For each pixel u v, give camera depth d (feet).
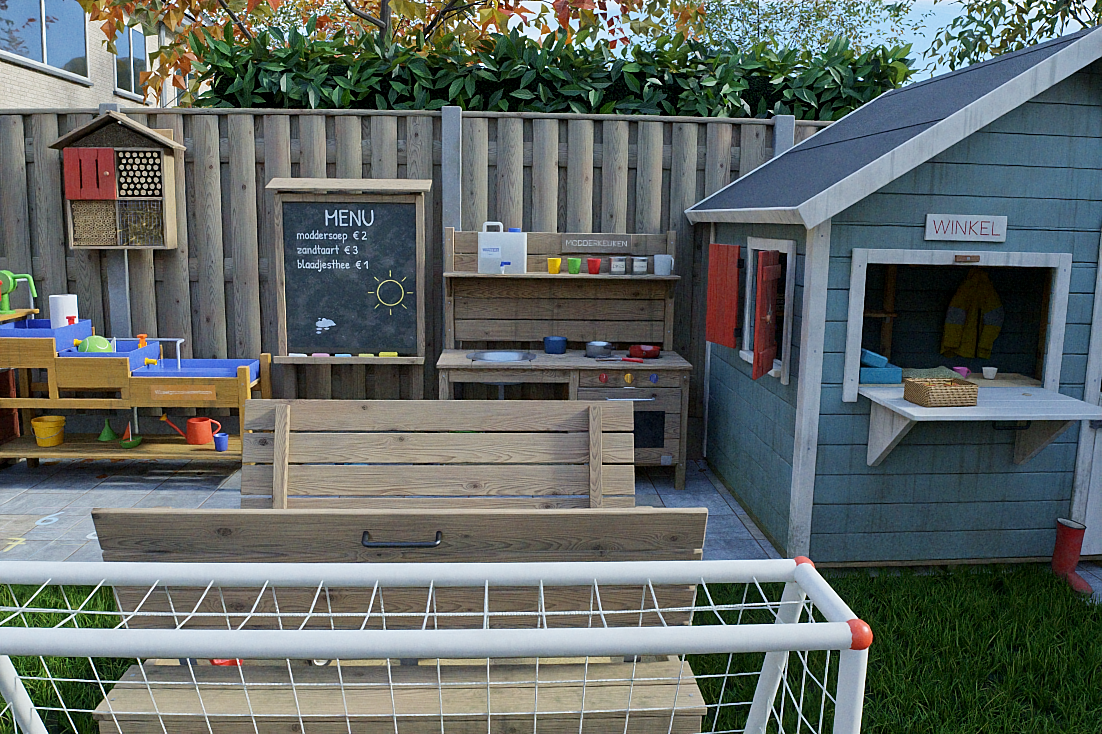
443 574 3.884
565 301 14.645
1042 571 10.236
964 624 8.672
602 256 14.562
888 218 9.703
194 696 5.851
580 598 6.177
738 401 12.919
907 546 10.372
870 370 10.204
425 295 14.829
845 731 3.408
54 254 14.328
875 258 9.701
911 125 9.939
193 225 14.500
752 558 10.949
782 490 10.832
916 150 9.006
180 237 14.417
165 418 13.621
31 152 14.087
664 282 14.694
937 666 8.015
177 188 14.285
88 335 13.826
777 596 9.671
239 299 14.645
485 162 14.530
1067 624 9.127
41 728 4.453
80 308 14.500
